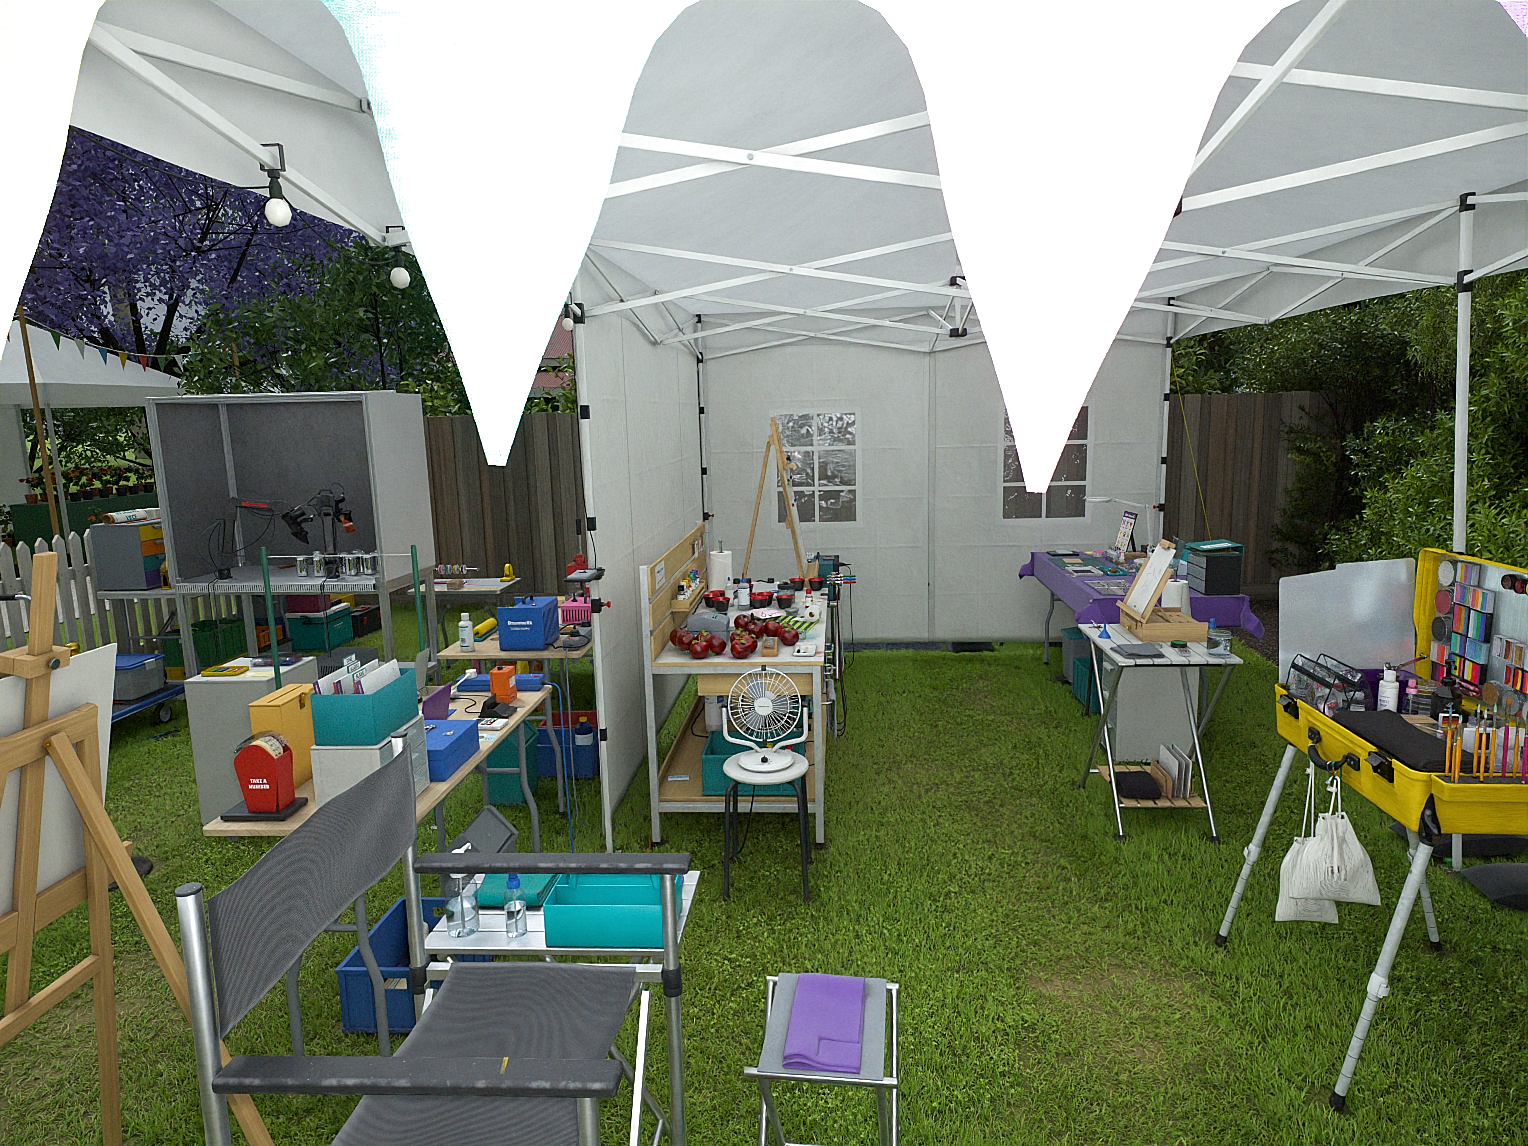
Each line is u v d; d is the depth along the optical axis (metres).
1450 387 6.631
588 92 0.422
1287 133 3.156
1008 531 6.421
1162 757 3.986
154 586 5.863
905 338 6.279
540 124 0.426
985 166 0.416
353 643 7.405
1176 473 8.024
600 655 3.590
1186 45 0.403
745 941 3.129
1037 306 0.424
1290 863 2.678
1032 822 3.958
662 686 4.970
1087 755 4.641
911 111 3.791
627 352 4.262
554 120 0.425
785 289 6.001
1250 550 8.088
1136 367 6.193
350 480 5.799
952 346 6.225
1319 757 2.576
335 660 5.501
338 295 10.427
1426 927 3.109
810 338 6.314
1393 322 6.640
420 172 0.433
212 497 5.715
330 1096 2.443
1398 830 3.704
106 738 2.010
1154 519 6.343
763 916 3.222
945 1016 2.707
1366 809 3.962
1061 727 5.052
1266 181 1.795
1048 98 0.410
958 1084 2.430
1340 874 2.495
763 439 6.431
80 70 1.237
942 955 3.023
